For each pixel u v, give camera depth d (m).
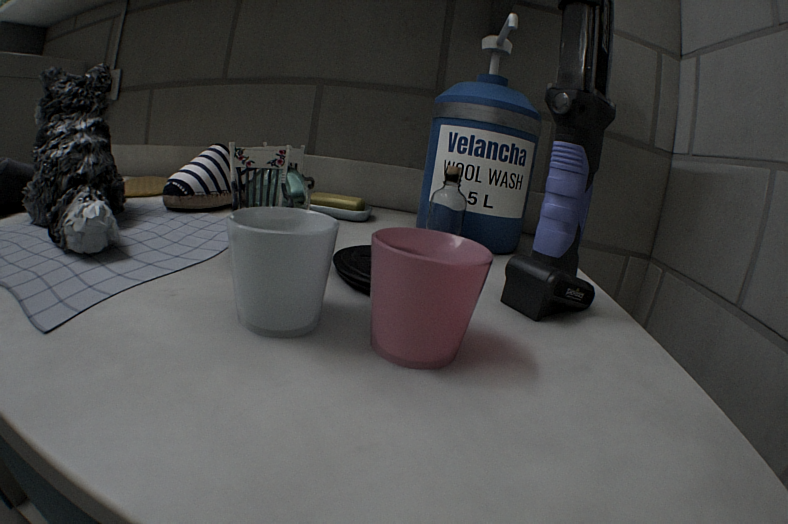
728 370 0.343
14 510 0.424
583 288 0.281
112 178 0.318
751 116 0.326
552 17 0.534
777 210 0.285
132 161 0.697
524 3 0.535
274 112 0.653
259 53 0.620
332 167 0.648
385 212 0.620
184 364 0.150
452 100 0.412
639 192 0.602
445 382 0.175
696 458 0.112
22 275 0.174
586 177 0.247
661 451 0.122
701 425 0.136
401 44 0.589
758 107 0.307
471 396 0.165
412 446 0.129
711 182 0.440
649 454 0.121
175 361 0.150
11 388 0.088
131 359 0.140
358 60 0.606
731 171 0.386
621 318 0.288
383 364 0.184
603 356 0.215
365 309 0.246
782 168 0.273
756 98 0.309
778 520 0.059
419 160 0.646
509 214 0.432
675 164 0.553
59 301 0.163
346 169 0.646
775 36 0.236
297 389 0.153
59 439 0.081
